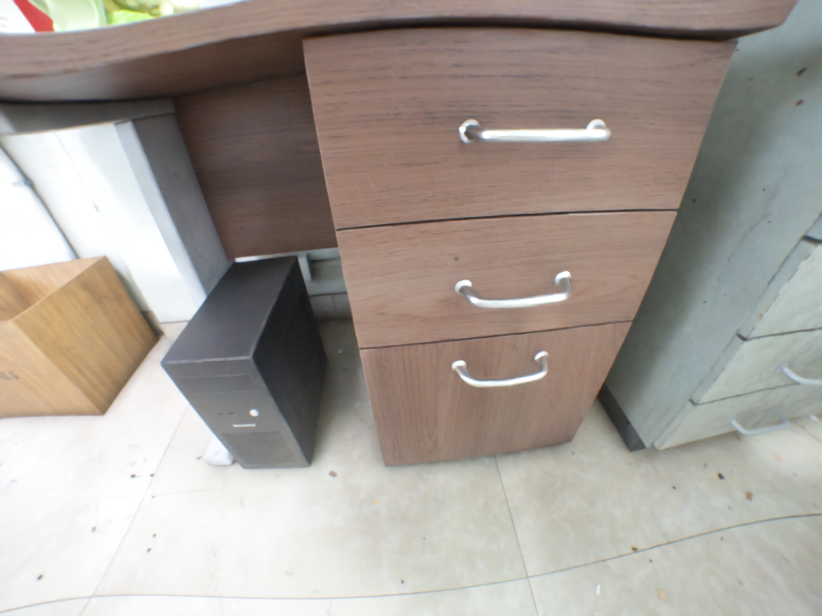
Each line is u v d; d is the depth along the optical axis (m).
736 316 0.370
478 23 0.228
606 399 0.712
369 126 0.266
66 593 0.452
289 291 0.641
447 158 0.287
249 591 0.462
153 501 0.587
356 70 0.239
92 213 0.809
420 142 0.277
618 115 0.268
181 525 0.550
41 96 0.266
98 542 0.514
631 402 0.608
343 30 0.228
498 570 0.477
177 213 0.568
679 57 0.236
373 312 0.387
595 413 0.716
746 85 0.317
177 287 0.896
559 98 0.258
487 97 0.257
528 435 0.595
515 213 0.323
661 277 0.509
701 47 0.232
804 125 0.273
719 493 0.521
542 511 0.551
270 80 0.543
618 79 0.249
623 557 0.465
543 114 0.267
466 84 0.250
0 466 0.647
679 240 0.460
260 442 0.579
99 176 0.684
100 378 0.782
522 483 0.601
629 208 0.326
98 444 0.698
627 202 0.322
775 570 0.422
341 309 1.076
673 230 0.470
